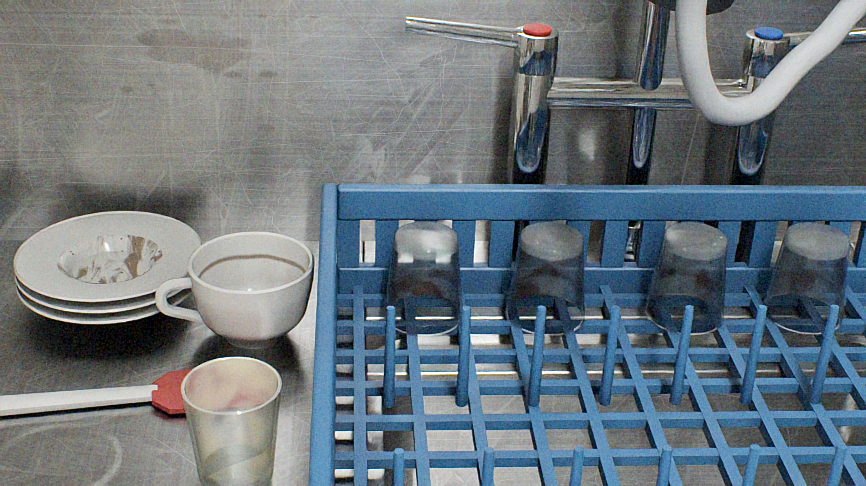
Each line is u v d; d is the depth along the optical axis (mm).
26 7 957
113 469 788
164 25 971
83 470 787
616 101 945
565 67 1009
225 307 876
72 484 774
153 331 934
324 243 859
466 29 917
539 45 915
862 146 1062
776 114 1042
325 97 1008
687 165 1060
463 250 970
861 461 813
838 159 1067
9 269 1008
